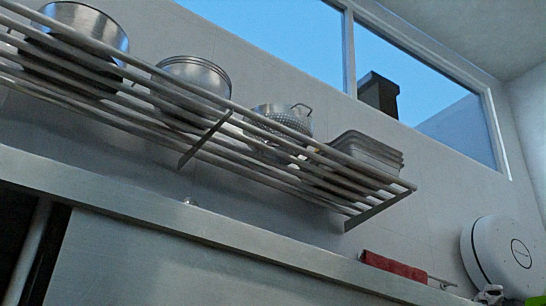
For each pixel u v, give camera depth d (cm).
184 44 199.3
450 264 236.4
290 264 88.9
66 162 150.6
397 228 225.9
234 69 209.6
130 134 167.2
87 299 68.8
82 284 69.3
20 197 77.8
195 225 81.1
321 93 236.9
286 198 195.0
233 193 181.1
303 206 198.4
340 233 203.7
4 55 134.3
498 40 328.8
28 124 149.2
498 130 327.6
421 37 321.3
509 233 237.2
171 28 199.0
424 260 226.9
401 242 223.2
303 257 91.3
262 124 168.0
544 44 330.6
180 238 80.6
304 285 91.0
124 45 143.5
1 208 81.2
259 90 212.9
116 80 142.5
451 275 233.2
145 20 192.9
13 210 81.6
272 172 178.3
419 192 247.5
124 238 75.4
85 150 155.6
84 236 72.2
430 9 309.9
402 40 309.8
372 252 199.5
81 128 158.1
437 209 249.9
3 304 67.0
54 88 144.5
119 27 142.2
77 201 72.1
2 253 97.0
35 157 71.3
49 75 139.6
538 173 317.4
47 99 148.7
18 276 69.0
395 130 259.2
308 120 172.2
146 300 73.3
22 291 68.5
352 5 293.1
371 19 299.0
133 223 77.2
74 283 68.8
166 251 78.3
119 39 141.2
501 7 307.4
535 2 304.0
